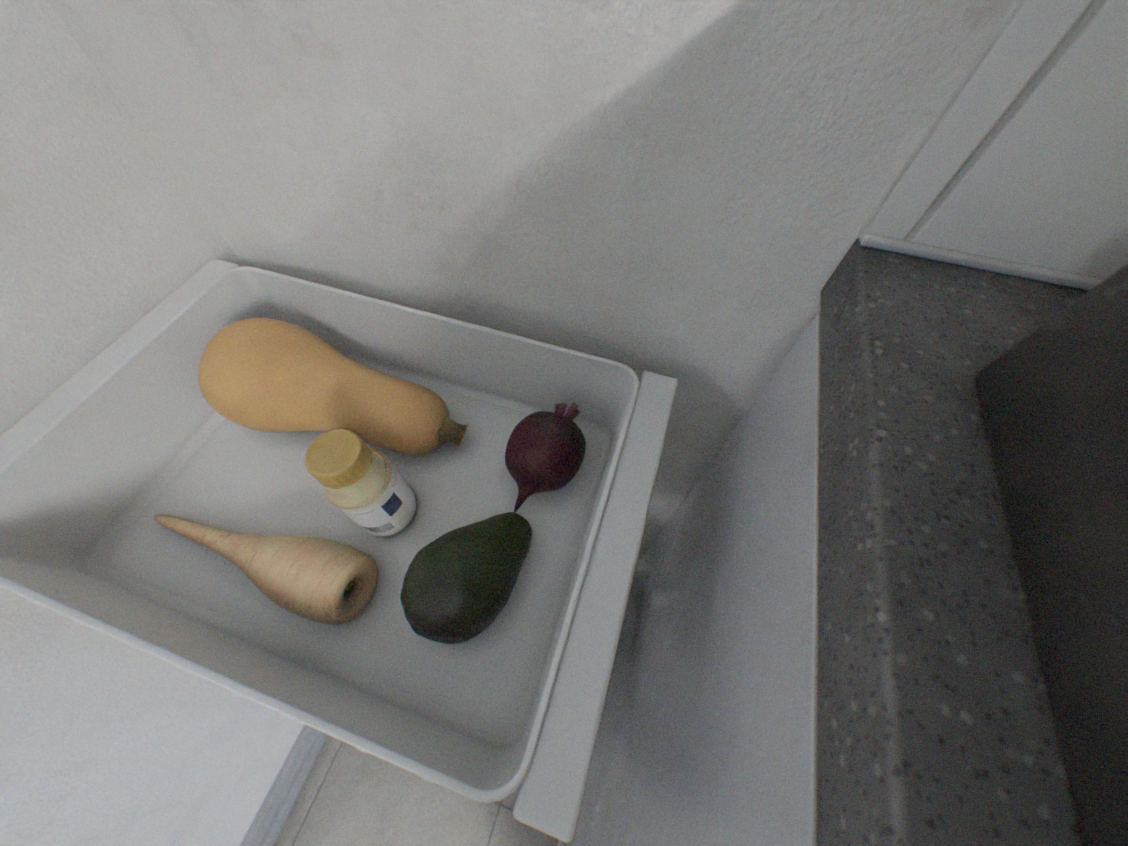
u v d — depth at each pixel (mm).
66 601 229
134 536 326
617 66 194
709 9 170
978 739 108
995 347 179
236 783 633
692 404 377
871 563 134
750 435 304
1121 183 167
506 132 235
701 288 277
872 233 210
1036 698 113
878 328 184
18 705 345
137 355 314
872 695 118
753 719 181
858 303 196
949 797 102
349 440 254
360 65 230
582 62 197
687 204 235
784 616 180
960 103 163
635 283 290
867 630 128
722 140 205
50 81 269
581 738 197
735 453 330
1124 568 104
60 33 268
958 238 200
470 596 251
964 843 97
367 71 232
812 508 183
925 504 141
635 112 207
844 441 172
